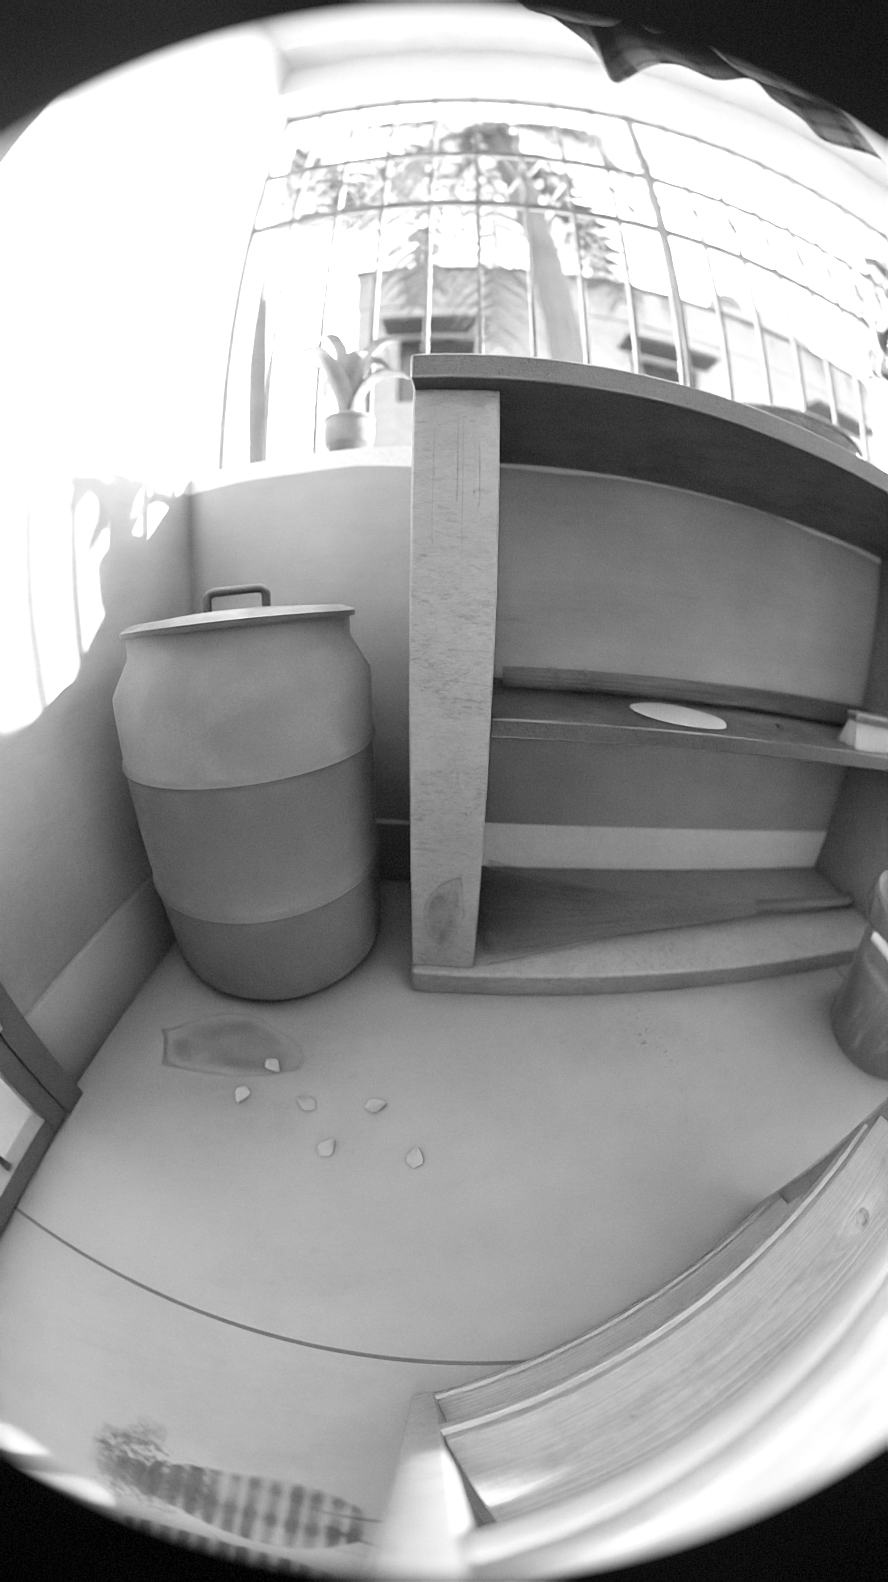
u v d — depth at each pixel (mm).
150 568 644
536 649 806
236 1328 209
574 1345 193
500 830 964
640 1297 249
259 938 591
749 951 699
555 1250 325
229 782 494
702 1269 232
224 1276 267
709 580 716
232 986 630
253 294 619
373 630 812
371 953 805
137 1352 136
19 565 363
